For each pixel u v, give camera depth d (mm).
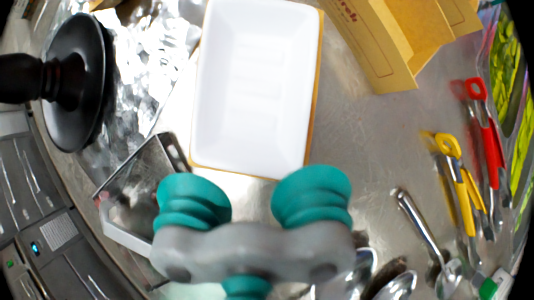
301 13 137
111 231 156
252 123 171
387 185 198
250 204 206
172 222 64
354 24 150
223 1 137
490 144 161
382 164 196
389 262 210
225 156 156
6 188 616
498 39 177
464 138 187
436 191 197
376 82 175
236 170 152
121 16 185
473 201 188
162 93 195
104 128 202
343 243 54
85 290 863
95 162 208
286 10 137
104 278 1049
